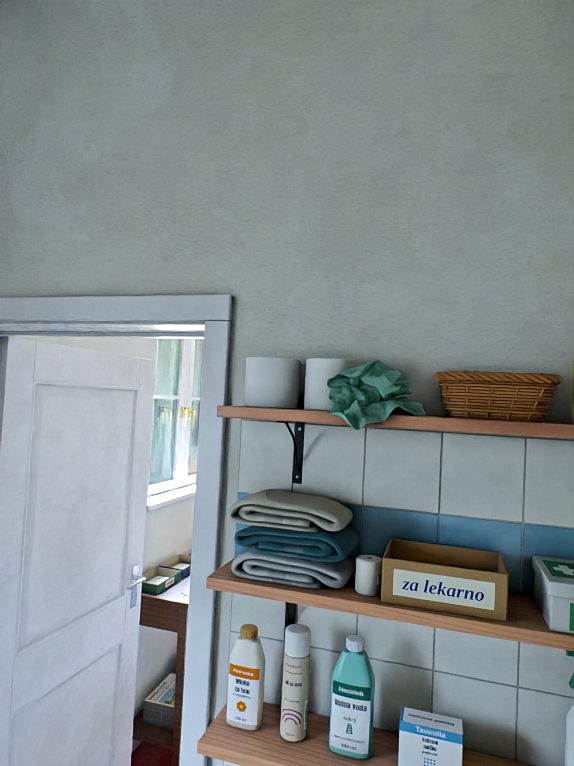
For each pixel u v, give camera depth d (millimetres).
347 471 1068
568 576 830
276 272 1142
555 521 950
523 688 953
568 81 986
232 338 1165
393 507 1037
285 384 993
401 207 1068
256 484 1125
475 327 1012
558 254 975
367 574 909
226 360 1148
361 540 1054
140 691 2750
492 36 1032
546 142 992
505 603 827
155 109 1256
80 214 1306
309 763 911
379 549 1041
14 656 1678
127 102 1282
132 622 2285
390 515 1038
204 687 1122
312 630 1073
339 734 938
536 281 984
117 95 1292
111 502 2125
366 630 1040
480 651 976
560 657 936
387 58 1093
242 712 997
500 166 1014
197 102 1223
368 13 1110
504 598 827
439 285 1037
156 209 1241
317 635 1069
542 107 997
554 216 981
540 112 998
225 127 1198
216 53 1215
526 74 1009
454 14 1056
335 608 891
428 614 846
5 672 1647
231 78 1200
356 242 1092
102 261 1279
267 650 1099
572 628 792
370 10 1109
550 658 941
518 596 945
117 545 2172
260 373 992
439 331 1032
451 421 855
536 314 981
